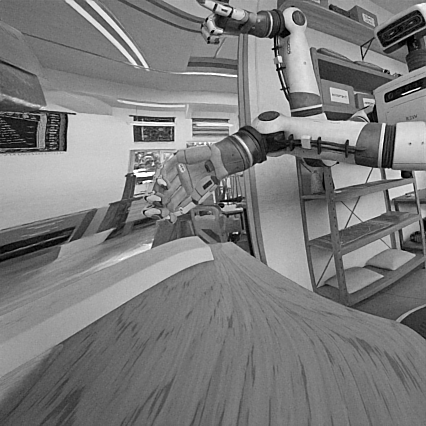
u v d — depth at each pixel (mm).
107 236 4855
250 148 349
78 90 3377
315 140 352
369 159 354
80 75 3425
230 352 124
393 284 1696
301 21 492
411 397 94
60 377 177
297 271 1496
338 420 93
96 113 6211
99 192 6038
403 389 95
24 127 5961
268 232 1428
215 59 3893
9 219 5759
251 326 132
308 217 1639
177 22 1289
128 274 224
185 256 239
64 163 5974
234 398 109
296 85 504
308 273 1547
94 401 147
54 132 6027
